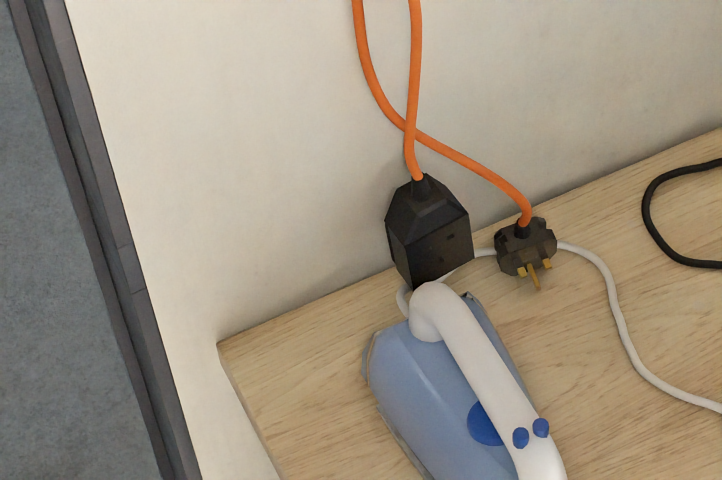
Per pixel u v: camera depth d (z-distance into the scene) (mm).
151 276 1326
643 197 1465
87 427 2401
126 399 2427
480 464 1236
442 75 1310
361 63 1245
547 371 1365
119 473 2350
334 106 1279
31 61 1227
